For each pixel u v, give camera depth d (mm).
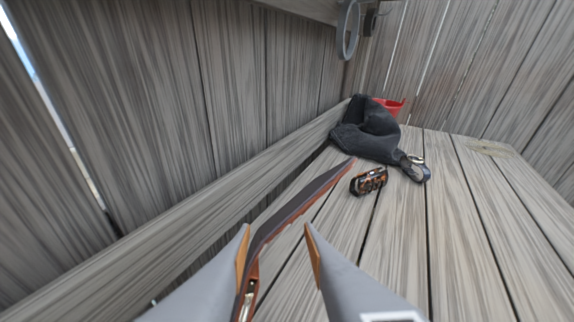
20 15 141
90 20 171
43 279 189
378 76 981
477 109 844
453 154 598
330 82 720
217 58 289
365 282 74
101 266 173
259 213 531
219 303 69
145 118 229
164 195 277
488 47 759
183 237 243
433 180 471
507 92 781
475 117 857
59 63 163
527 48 712
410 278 264
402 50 894
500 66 762
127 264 192
